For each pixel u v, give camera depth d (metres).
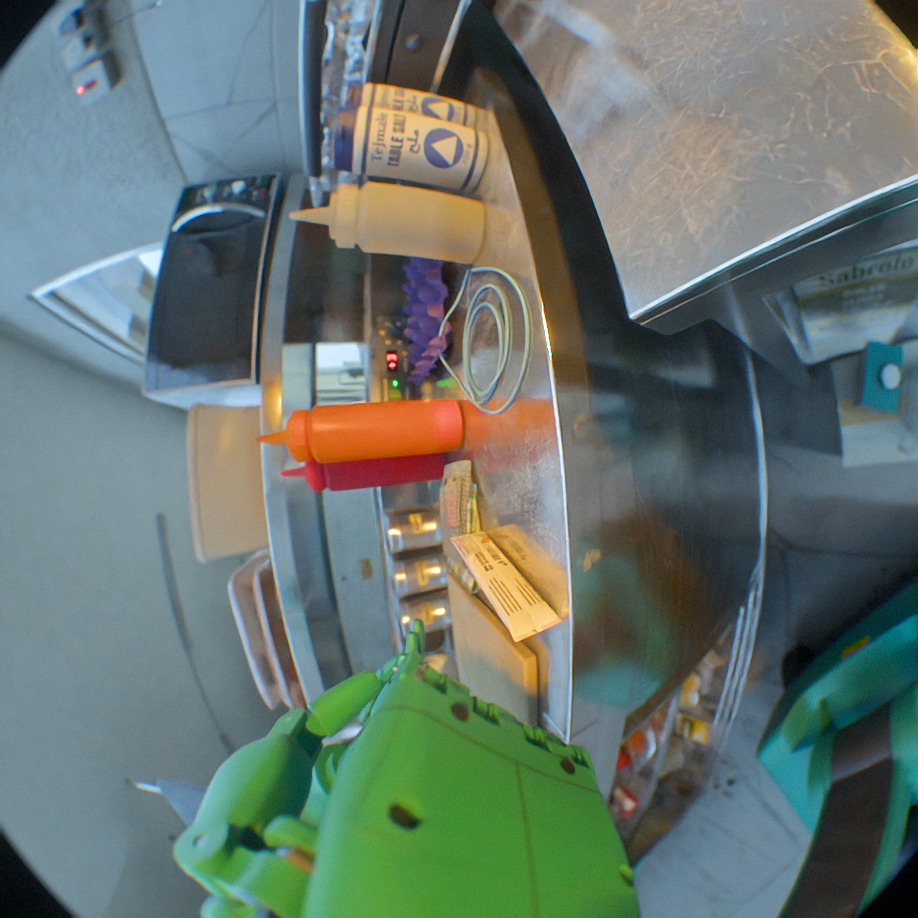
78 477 0.752
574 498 0.184
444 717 0.055
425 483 0.574
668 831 0.324
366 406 0.320
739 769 0.376
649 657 0.236
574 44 0.082
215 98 0.213
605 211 0.114
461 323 0.338
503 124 0.200
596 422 0.209
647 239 0.097
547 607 0.196
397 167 0.218
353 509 3.679
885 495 0.198
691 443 0.284
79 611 0.569
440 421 0.342
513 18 0.113
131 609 1.022
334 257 0.816
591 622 0.185
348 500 3.664
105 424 1.011
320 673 0.451
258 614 0.472
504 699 0.256
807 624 0.349
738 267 0.065
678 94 0.053
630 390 0.240
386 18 0.120
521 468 0.233
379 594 3.703
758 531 0.414
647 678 0.235
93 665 0.531
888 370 0.106
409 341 0.583
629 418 0.236
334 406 0.310
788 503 0.449
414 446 0.339
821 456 0.364
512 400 0.238
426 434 0.337
